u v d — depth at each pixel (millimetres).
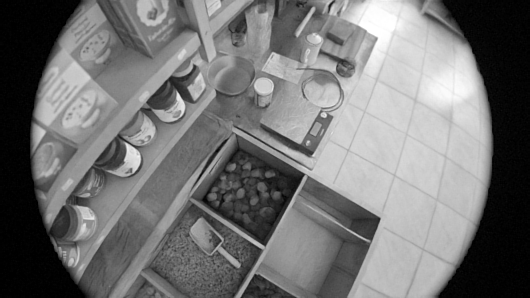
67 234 343
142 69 360
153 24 327
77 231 366
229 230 687
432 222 1488
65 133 265
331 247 816
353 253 696
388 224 1484
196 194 714
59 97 231
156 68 361
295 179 833
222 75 893
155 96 419
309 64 926
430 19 2472
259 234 739
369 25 2300
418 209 1527
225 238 675
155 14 319
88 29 289
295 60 943
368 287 1320
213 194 767
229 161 859
